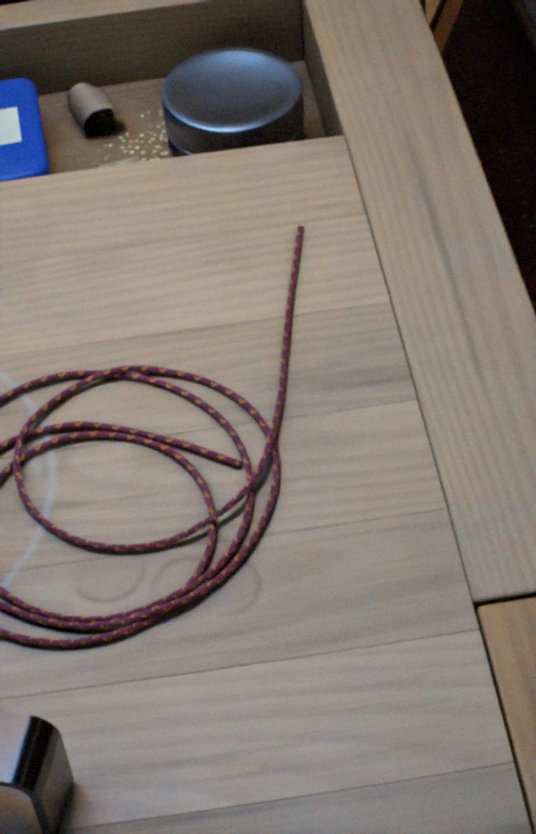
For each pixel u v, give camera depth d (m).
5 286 0.729
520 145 2.021
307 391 0.680
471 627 0.602
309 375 0.686
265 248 0.736
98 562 0.630
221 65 0.829
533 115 2.057
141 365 0.688
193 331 0.705
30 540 0.638
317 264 0.727
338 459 0.656
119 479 0.655
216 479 0.653
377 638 0.601
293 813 0.557
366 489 0.646
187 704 0.587
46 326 0.712
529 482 0.644
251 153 0.778
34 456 0.665
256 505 0.643
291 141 0.816
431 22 1.644
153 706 0.587
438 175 0.762
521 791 0.557
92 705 0.589
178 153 0.823
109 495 0.650
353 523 0.635
